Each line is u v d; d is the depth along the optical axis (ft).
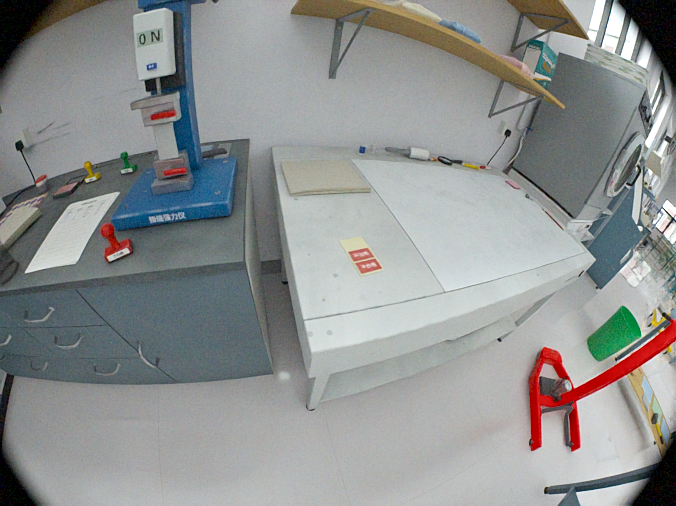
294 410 3.110
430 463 2.657
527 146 3.617
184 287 1.490
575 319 4.964
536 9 1.497
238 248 1.413
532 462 2.455
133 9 1.126
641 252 12.699
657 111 3.898
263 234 4.097
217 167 1.877
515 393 3.465
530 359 4.008
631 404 2.782
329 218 1.909
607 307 5.558
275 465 2.502
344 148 3.146
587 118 2.207
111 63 1.448
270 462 2.520
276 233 4.165
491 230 2.214
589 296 5.832
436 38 1.840
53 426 1.691
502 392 3.491
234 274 1.541
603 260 5.924
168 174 1.415
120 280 1.144
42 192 1.615
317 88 2.585
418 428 3.059
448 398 3.426
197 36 1.689
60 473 1.248
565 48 2.217
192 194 1.547
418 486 2.408
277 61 2.207
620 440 2.194
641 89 1.062
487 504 2.075
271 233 4.133
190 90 1.374
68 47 0.987
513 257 1.943
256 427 2.839
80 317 1.345
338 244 1.704
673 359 3.275
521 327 4.618
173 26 0.883
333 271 1.519
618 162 1.967
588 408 3.017
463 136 3.589
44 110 1.287
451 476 2.488
